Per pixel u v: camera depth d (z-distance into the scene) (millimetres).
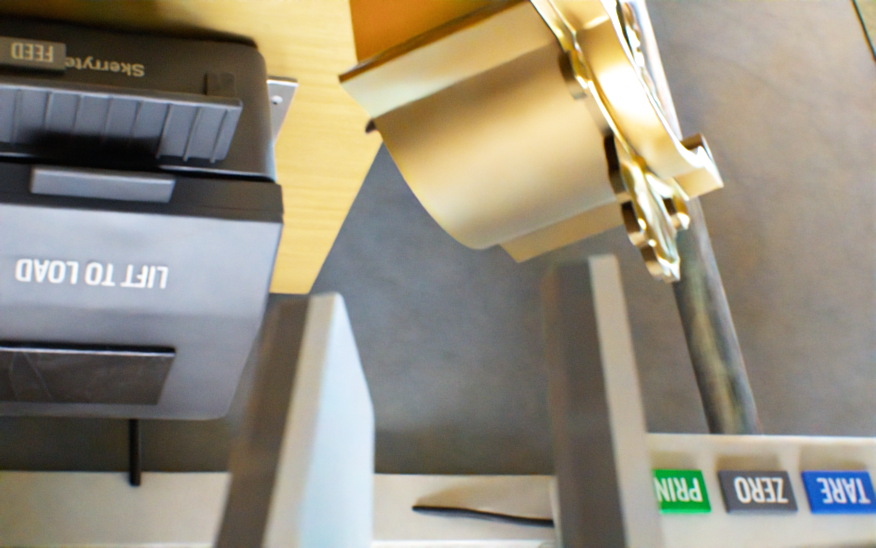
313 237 862
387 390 915
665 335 1013
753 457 833
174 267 642
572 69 268
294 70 725
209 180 642
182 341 676
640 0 1065
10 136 613
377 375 919
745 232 1092
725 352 908
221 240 639
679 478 803
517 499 885
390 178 1010
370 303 947
